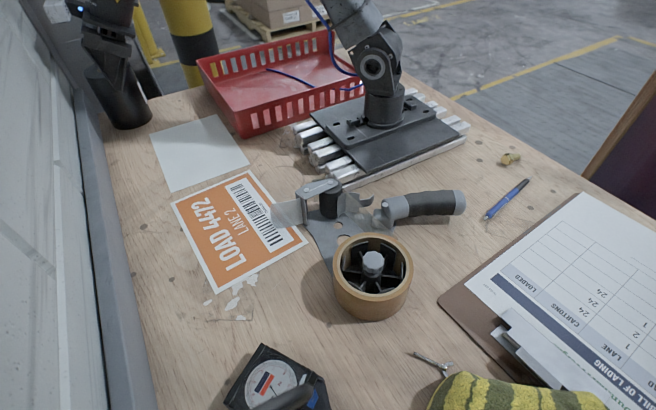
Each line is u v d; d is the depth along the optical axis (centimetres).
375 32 49.5
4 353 20.0
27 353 21.9
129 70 62.4
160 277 43.7
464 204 46.3
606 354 35.8
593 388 32.8
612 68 263.8
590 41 313.9
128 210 52.0
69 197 41.6
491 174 56.2
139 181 56.6
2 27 44.2
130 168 59.0
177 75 278.5
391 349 36.9
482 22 352.9
